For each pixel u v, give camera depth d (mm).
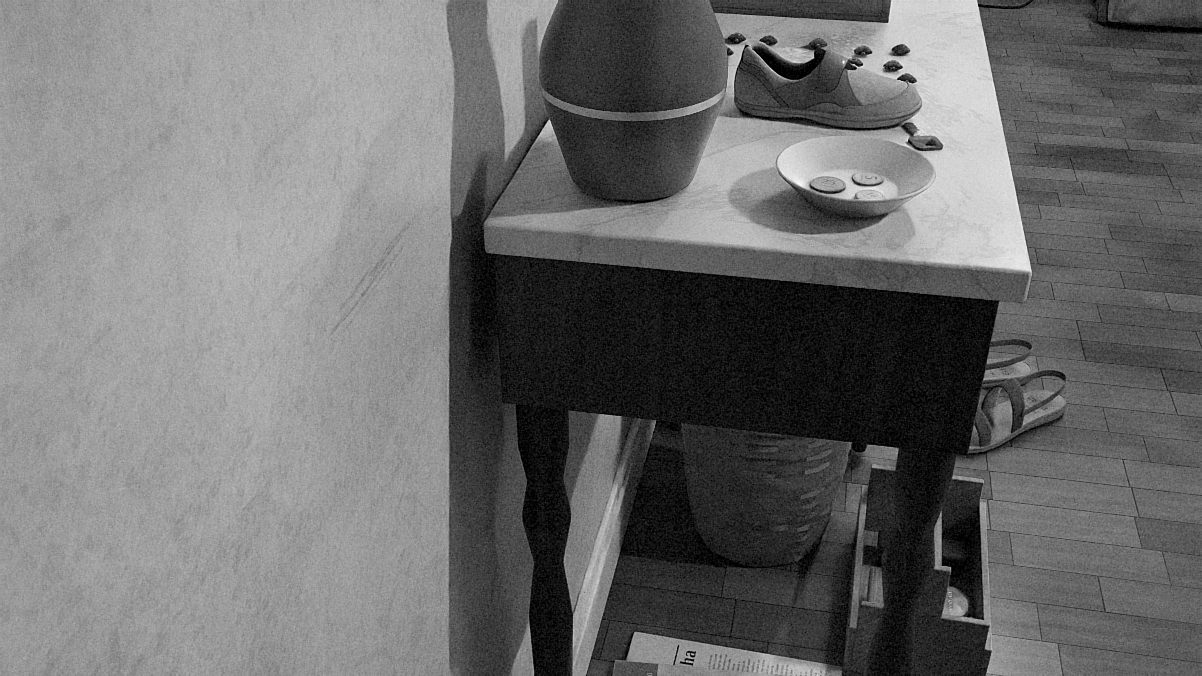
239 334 530
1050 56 3433
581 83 771
